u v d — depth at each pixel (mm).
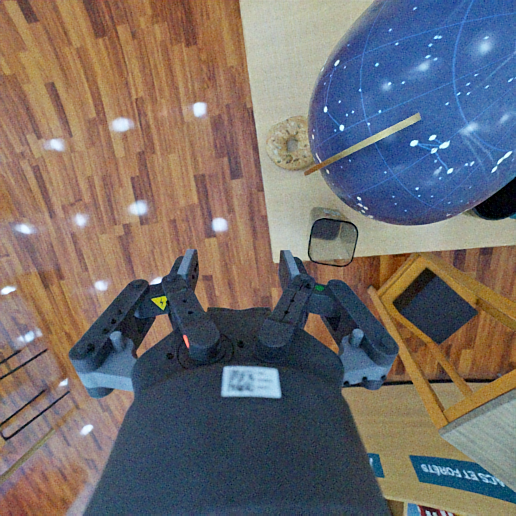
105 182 1330
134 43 1071
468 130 137
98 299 1622
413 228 411
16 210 1501
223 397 52
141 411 55
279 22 343
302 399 55
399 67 139
